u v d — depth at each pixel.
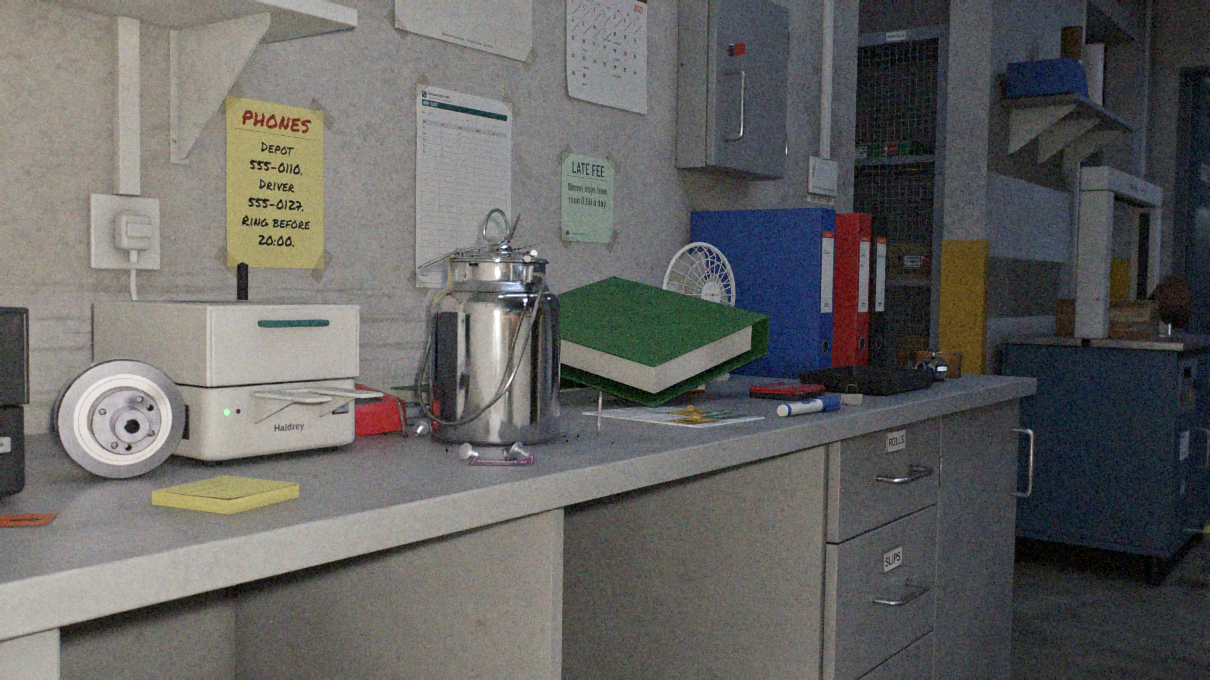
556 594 1.089
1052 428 3.708
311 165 1.481
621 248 2.057
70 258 1.227
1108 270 3.645
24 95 1.179
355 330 1.110
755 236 2.131
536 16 1.836
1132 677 2.710
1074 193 4.582
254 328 1.019
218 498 0.810
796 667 1.597
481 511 0.923
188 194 1.339
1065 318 3.857
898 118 4.484
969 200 3.734
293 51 1.452
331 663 1.282
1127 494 3.577
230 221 1.386
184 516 0.795
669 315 1.713
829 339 2.096
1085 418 3.646
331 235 1.515
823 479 1.563
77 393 0.913
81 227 1.235
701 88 2.147
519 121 1.814
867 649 1.666
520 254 1.169
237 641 1.388
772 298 2.113
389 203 1.597
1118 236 5.499
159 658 1.309
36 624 0.629
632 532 1.761
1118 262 5.500
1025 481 3.766
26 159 1.184
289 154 1.452
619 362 1.571
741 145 2.220
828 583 1.574
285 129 1.446
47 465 0.999
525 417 1.167
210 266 1.368
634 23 2.055
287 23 1.268
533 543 1.094
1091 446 3.637
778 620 1.611
